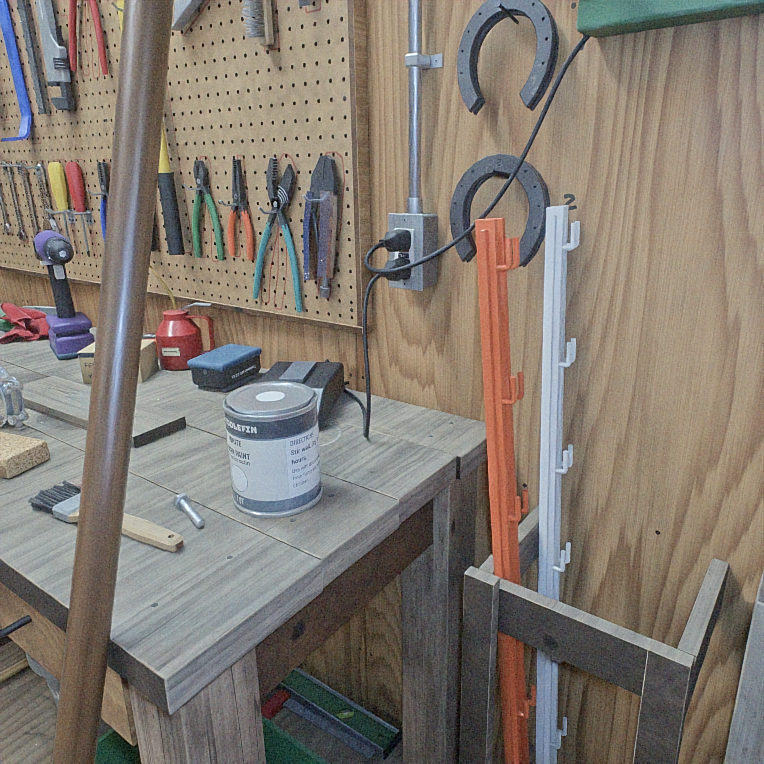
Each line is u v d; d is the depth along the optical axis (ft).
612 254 2.548
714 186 2.274
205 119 3.632
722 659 2.743
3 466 2.596
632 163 2.414
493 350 2.234
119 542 1.663
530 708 3.477
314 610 2.391
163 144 3.778
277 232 3.533
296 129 3.249
